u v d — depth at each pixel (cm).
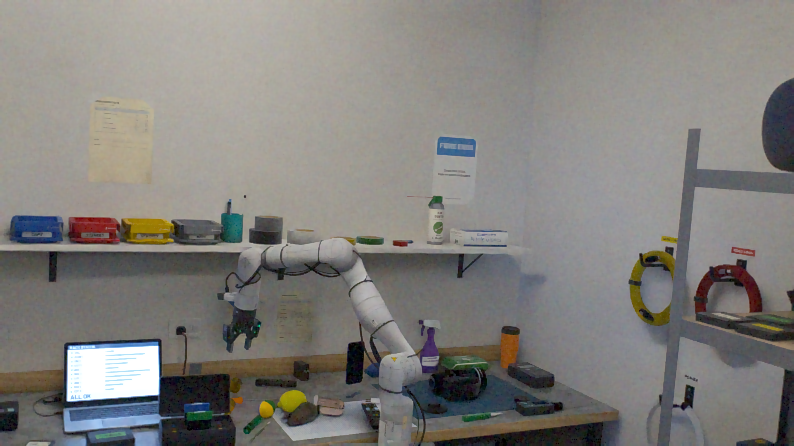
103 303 265.9
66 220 257.8
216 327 284.3
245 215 284.3
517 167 334.7
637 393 273.3
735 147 236.7
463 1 314.0
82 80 255.1
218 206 279.6
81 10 252.6
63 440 217.6
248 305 244.1
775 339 168.8
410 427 210.6
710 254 244.7
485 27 319.9
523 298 338.8
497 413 262.7
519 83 330.3
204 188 276.6
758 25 229.9
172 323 276.2
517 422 259.4
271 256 236.8
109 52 257.8
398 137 308.0
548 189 323.6
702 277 247.5
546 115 325.9
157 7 262.8
